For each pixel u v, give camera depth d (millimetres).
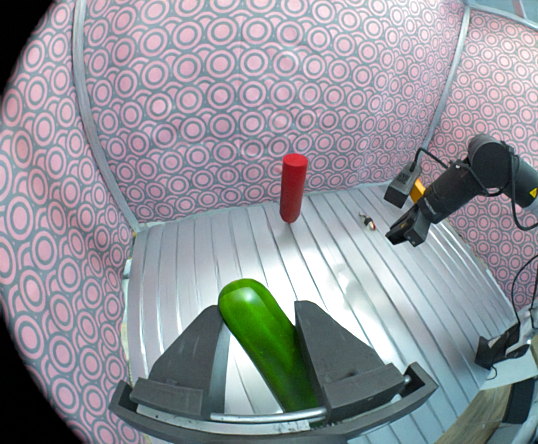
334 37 317
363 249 498
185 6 157
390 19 294
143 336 233
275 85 353
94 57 110
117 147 266
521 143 307
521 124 287
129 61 169
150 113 266
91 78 134
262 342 91
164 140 323
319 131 493
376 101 471
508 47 206
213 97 319
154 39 173
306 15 258
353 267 453
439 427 133
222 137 389
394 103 512
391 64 399
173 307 298
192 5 163
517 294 338
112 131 238
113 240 288
